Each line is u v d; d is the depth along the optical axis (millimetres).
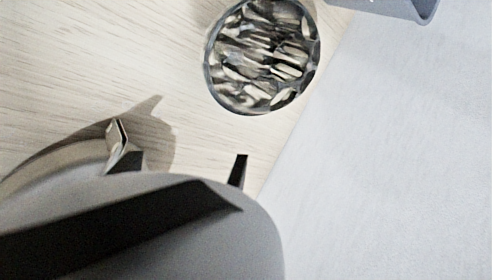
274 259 64
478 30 280
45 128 176
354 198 243
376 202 231
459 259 185
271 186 294
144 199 56
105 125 197
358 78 323
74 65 183
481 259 180
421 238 202
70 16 180
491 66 251
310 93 339
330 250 228
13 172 162
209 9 244
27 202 60
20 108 168
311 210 256
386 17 361
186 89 234
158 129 221
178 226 52
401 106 273
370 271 206
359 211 234
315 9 337
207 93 247
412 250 200
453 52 279
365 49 345
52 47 176
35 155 174
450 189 210
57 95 179
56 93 178
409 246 203
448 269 185
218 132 257
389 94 288
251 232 63
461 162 217
